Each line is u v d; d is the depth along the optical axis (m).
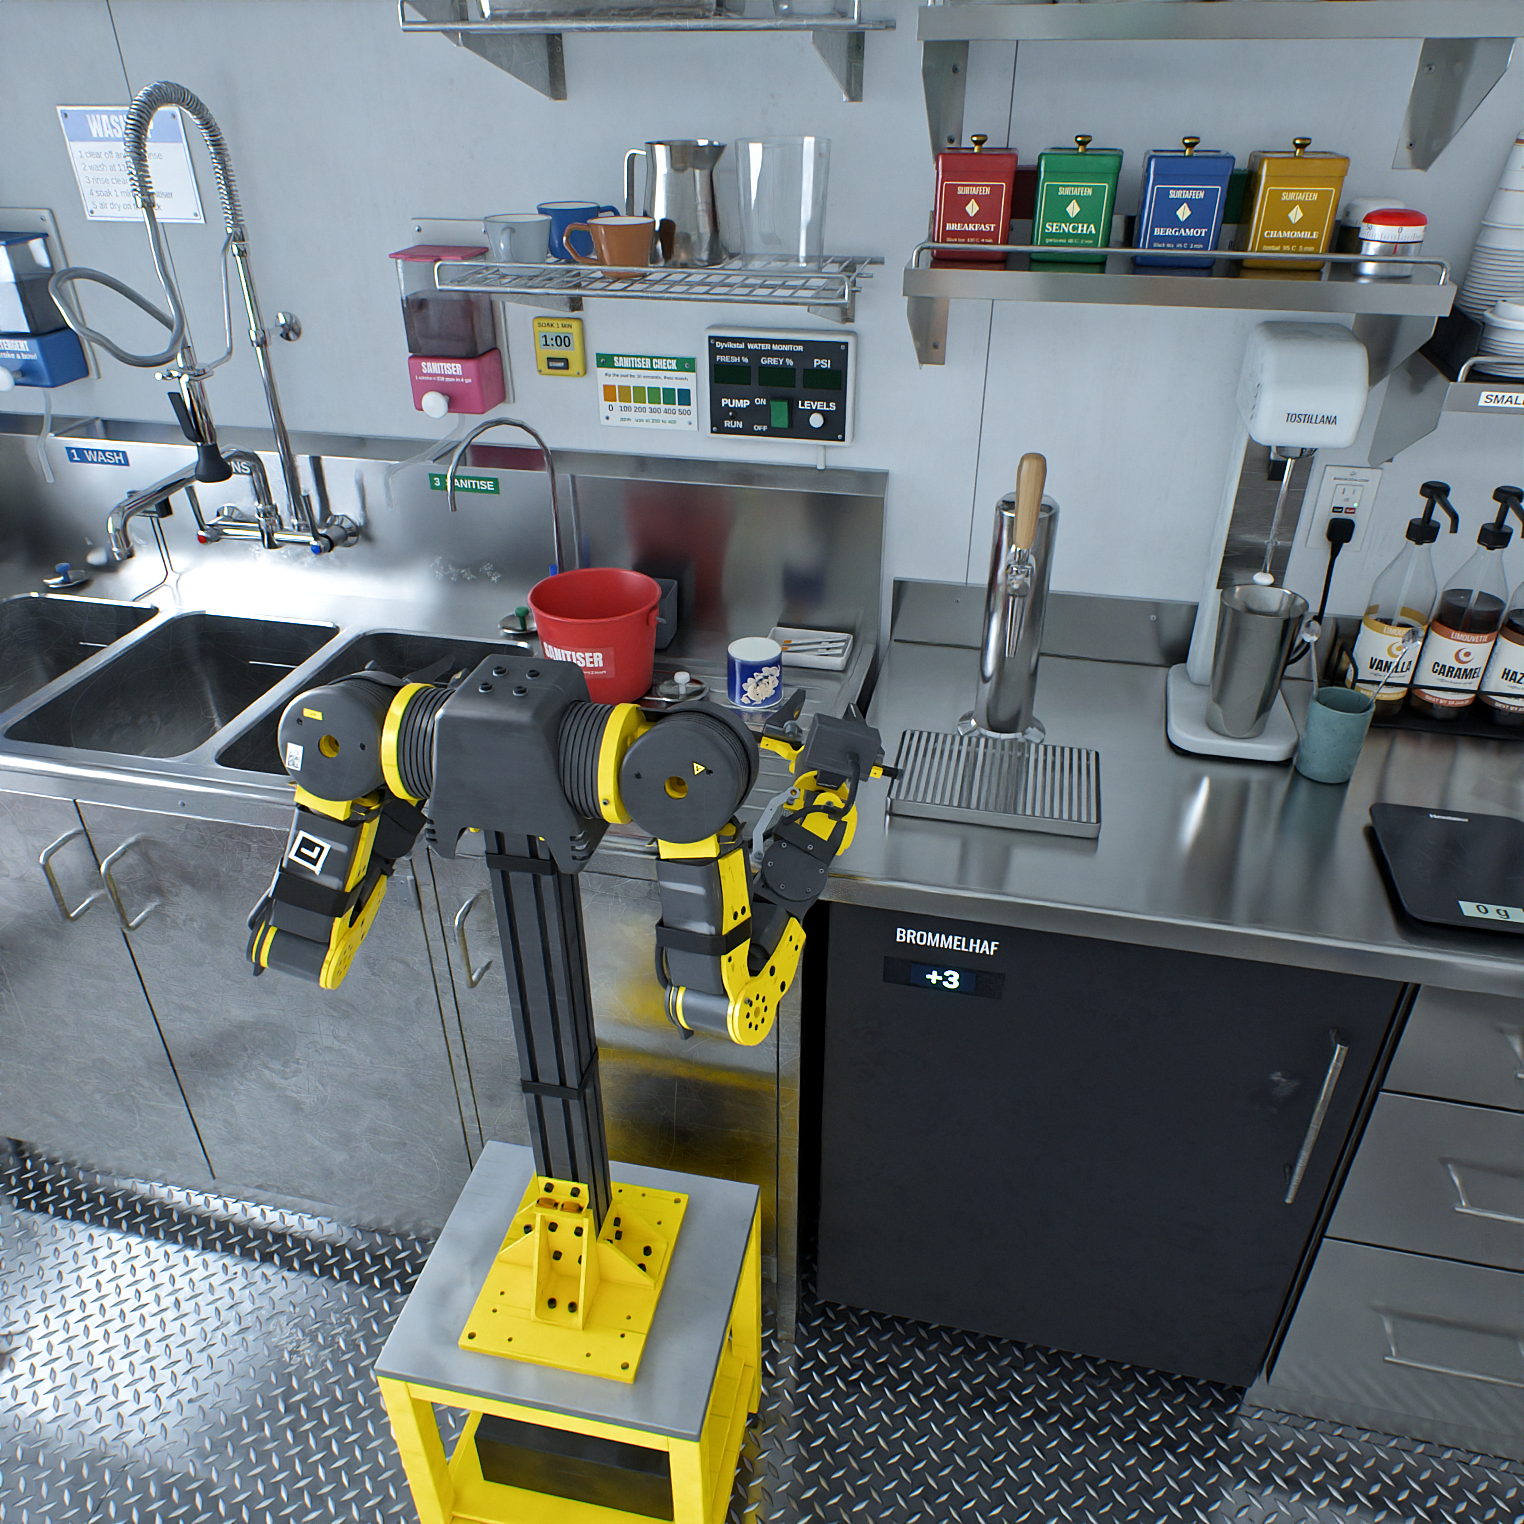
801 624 1.802
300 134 1.634
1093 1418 1.703
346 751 1.006
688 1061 1.532
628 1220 1.379
